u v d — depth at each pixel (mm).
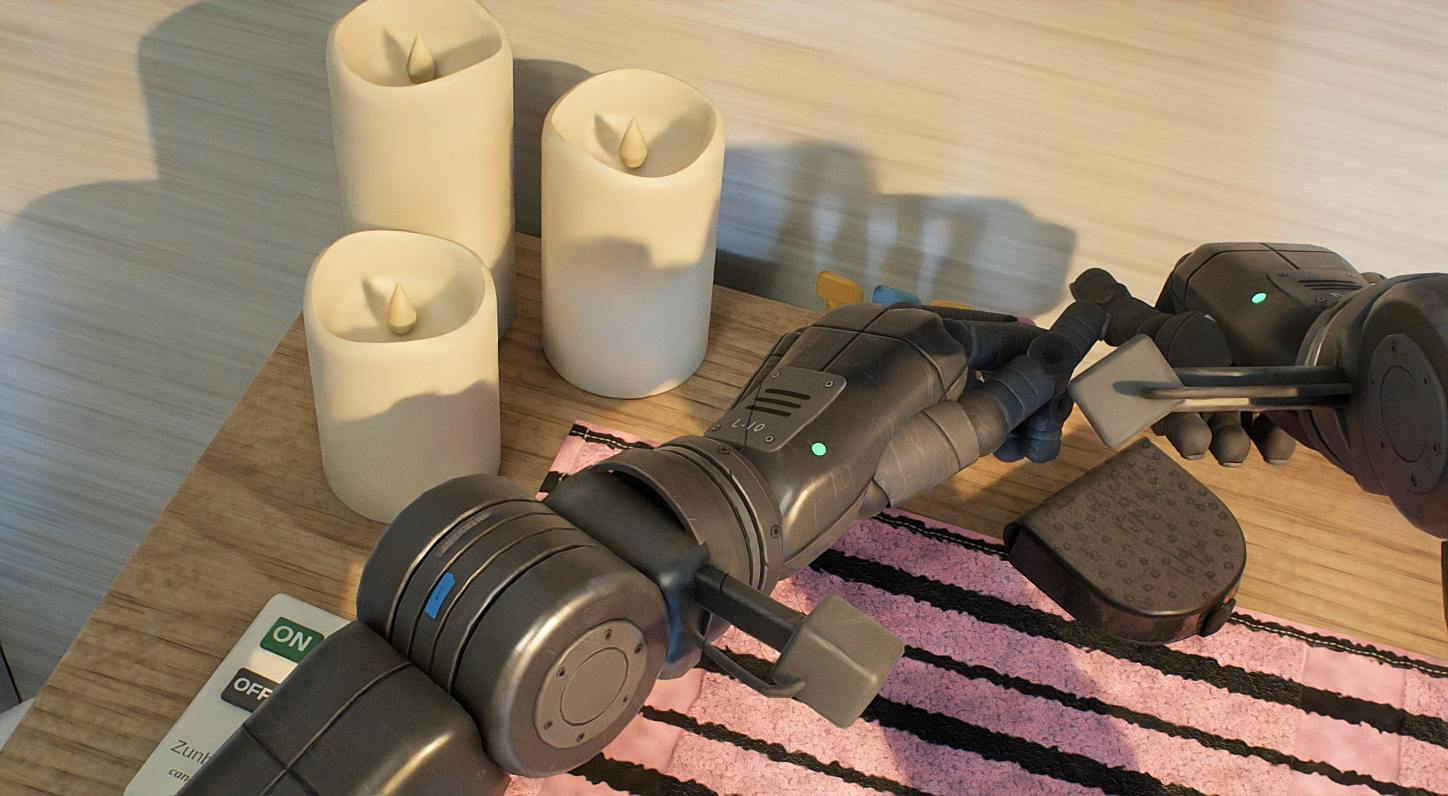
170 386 1094
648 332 776
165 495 1177
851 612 499
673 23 799
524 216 907
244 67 895
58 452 1182
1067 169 789
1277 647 731
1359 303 531
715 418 800
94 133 961
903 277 860
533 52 834
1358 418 517
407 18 752
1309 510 787
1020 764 686
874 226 844
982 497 780
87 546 1251
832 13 771
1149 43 734
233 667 680
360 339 712
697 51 806
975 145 795
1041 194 802
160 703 684
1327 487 797
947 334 618
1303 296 582
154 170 966
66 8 904
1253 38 717
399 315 706
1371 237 764
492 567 520
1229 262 623
